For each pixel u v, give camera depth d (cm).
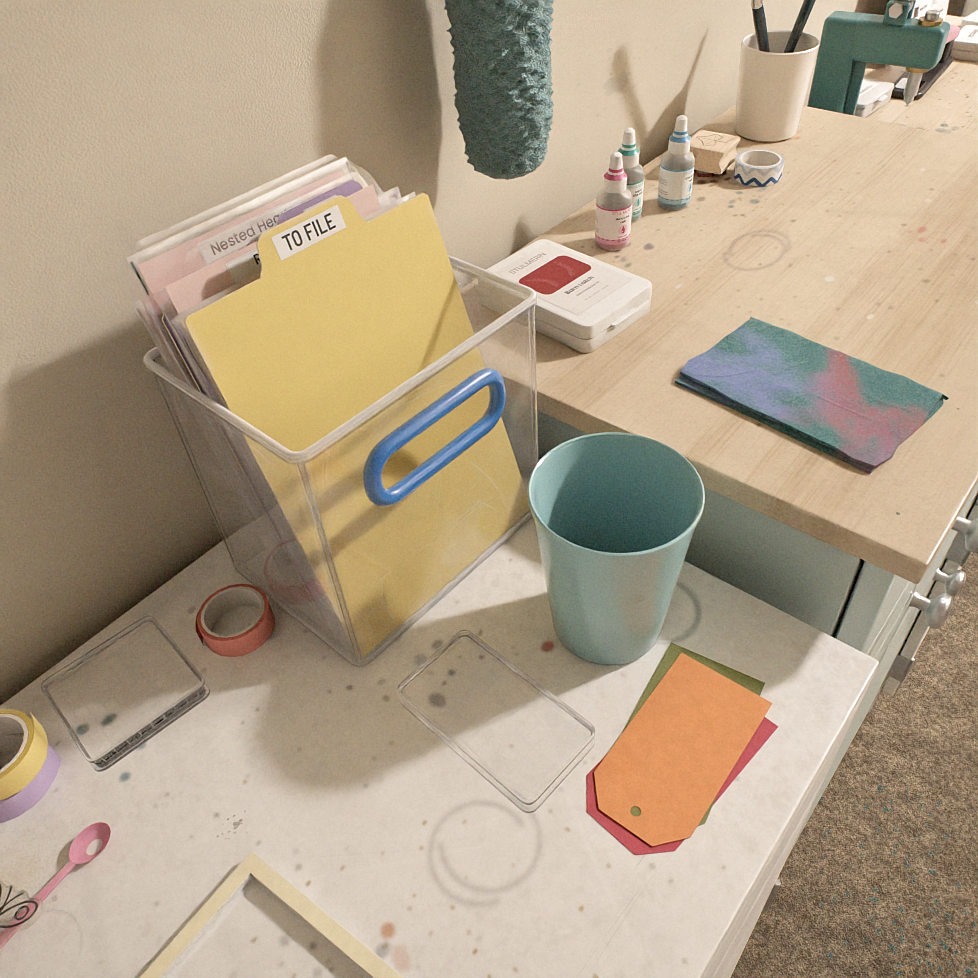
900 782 118.8
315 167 46.3
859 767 120.7
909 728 124.6
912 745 122.7
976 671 130.9
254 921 34.6
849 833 114.0
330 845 36.7
